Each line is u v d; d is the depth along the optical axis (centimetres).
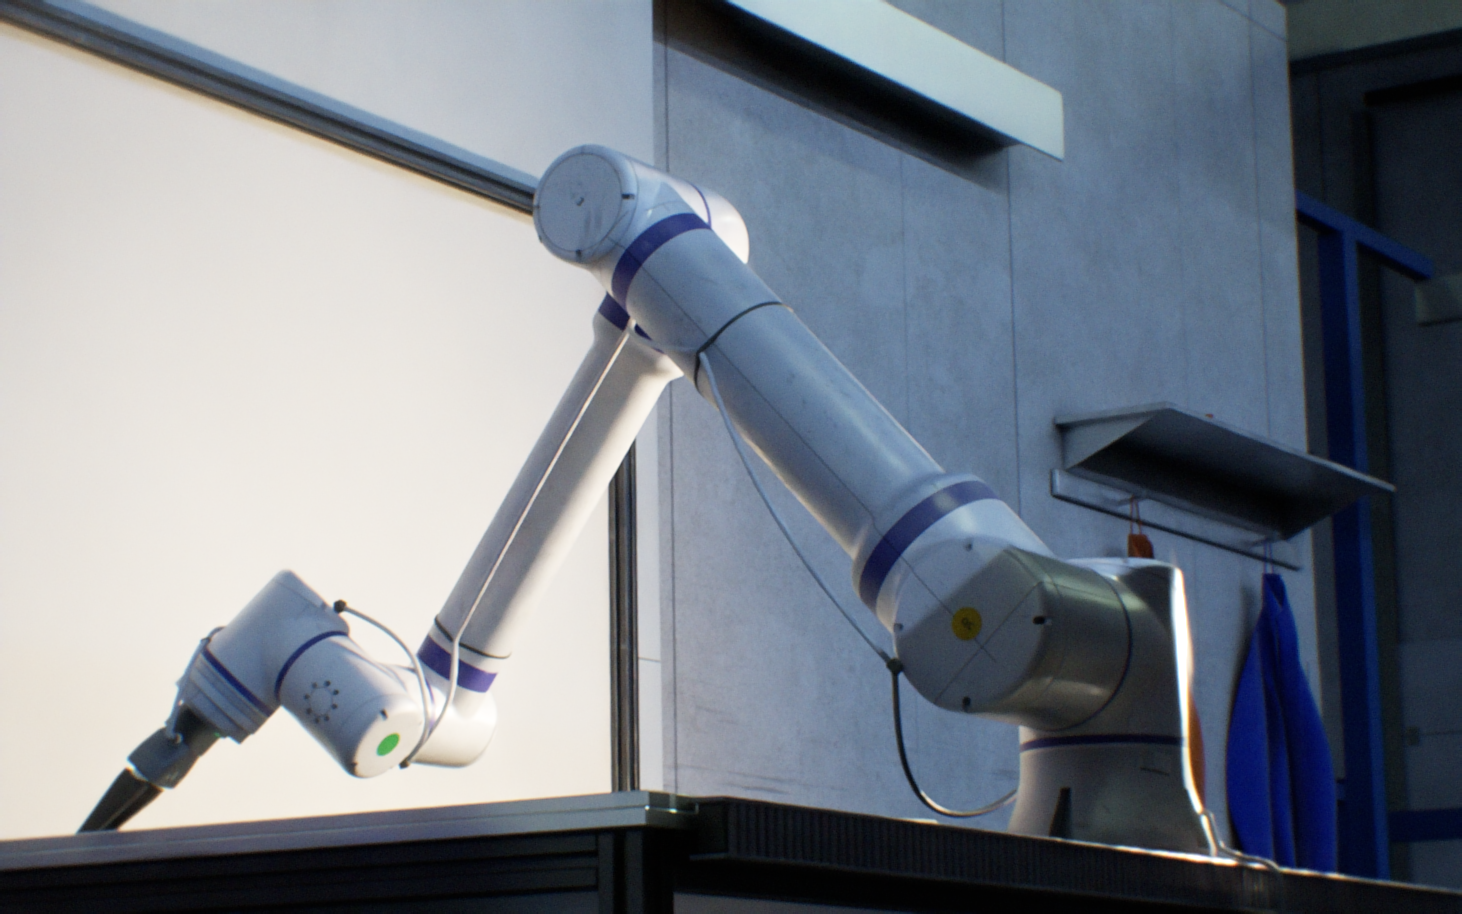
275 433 404.5
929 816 580.2
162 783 342.6
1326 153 1781.4
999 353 622.3
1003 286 626.8
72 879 257.5
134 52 386.1
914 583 297.6
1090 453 636.2
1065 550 635.1
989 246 624.0
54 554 369.6
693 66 545.2
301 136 415.5
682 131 540.1
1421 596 1714.0
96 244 381.3
